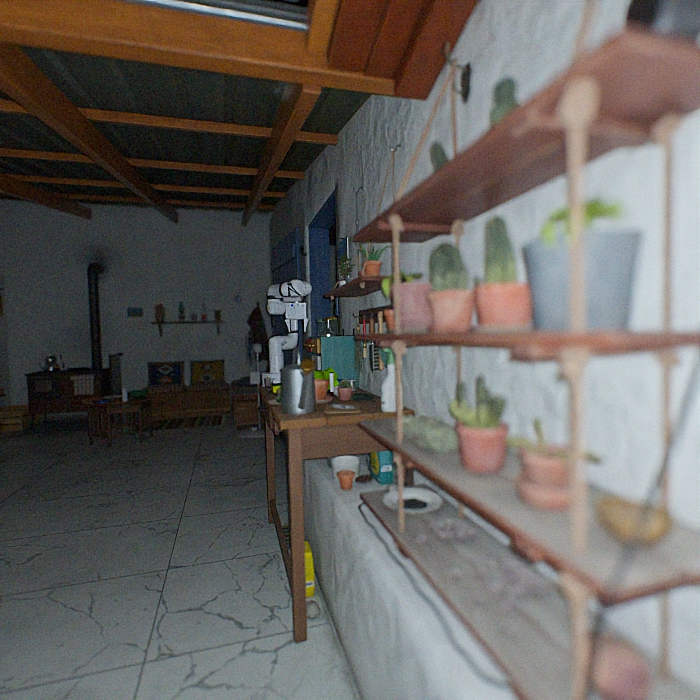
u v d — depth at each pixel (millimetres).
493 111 815
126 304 6154
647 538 552
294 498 1501
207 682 1361
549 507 696
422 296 1173
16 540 2353
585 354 545
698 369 493
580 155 540
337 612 1535
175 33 1209
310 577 1781
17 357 5810
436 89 1364
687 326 644
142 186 3569
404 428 1278
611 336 473
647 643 725
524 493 725
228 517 2586
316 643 1521
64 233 5911
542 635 755
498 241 836
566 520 661
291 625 1617
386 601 1027
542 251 637
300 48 1306
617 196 751
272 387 2201
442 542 1094
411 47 1253
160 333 6228
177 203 5345
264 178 2840
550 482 701
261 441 4394
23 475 3475
